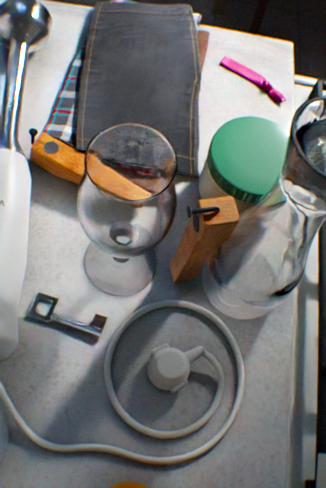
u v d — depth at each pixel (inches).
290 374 18.98
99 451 17.16
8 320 17.03
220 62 24.50
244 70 24.51
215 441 17.49
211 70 24.41
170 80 23.03
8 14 21.33
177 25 24.42
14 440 16.98
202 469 17.29
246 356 19.06
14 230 18.03
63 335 18.61
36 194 20.74
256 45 25.46
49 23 22.37
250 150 19.38
